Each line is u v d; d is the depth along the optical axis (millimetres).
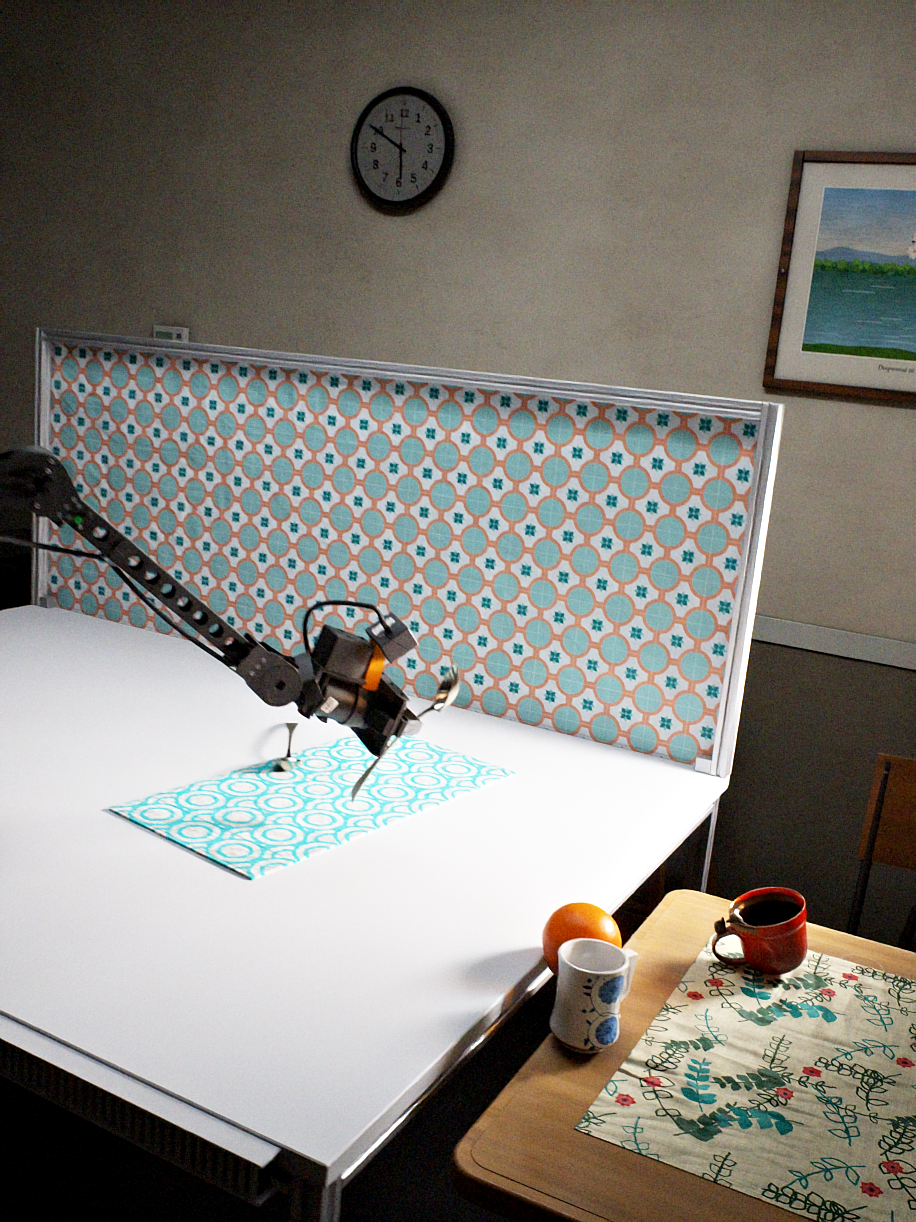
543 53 2879
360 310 3222
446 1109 2045
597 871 1715
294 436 2520
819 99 2611
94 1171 1813
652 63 2764
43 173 3657
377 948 1441
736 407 2046
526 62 2902
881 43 2536
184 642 2726
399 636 1581
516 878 1668
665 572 2177
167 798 1821
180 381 2644
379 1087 1172
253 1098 1137
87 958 1356
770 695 2873
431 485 2381
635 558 2200
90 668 2461
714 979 1527
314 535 2535
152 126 3442
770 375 2733
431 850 1734
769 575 2829
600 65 2821
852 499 2714
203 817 1764
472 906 1572
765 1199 1125
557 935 1413
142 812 1761
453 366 3122
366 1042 1246
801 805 2880
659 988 1496
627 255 2864
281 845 1694
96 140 3543
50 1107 1950
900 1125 1256
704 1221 1090
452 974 1397
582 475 2225
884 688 2747
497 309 3040
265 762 2011
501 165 2974
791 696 2850
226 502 2634
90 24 3487
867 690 2766
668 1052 1355
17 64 3638
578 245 2916
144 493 2744
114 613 2847
